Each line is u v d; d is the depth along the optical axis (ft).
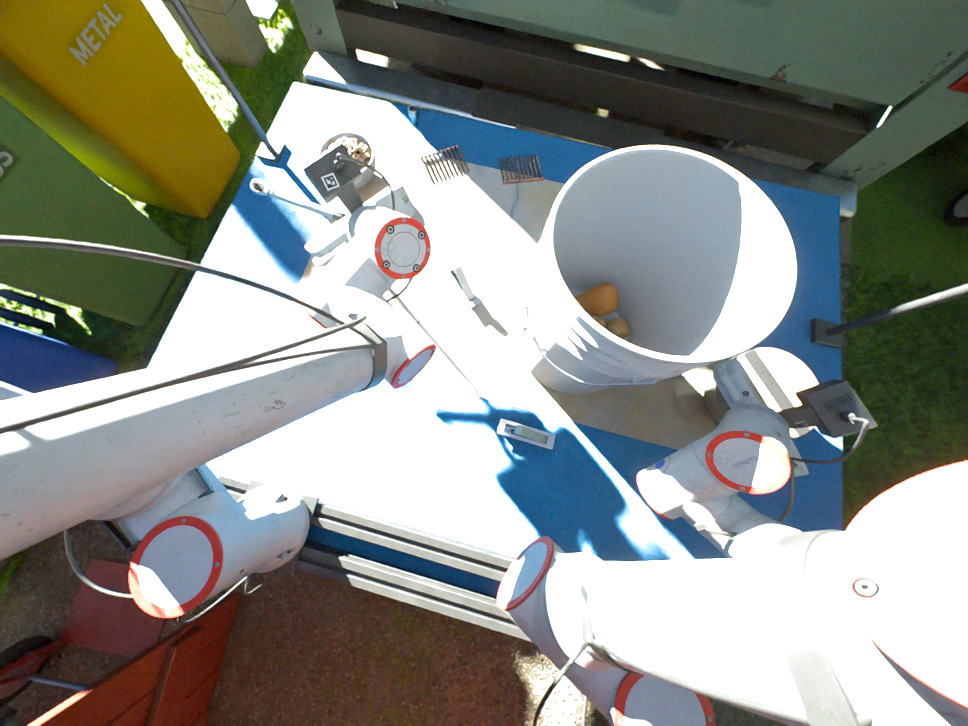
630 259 2.074
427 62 3.432
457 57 3.299
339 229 1.794
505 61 3.200
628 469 2.257
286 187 2.817
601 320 2.346
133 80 3.851
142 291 4.687
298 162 2.880
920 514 0.515
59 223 3.594
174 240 4.962
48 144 3.326
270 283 2.599
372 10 3.228
